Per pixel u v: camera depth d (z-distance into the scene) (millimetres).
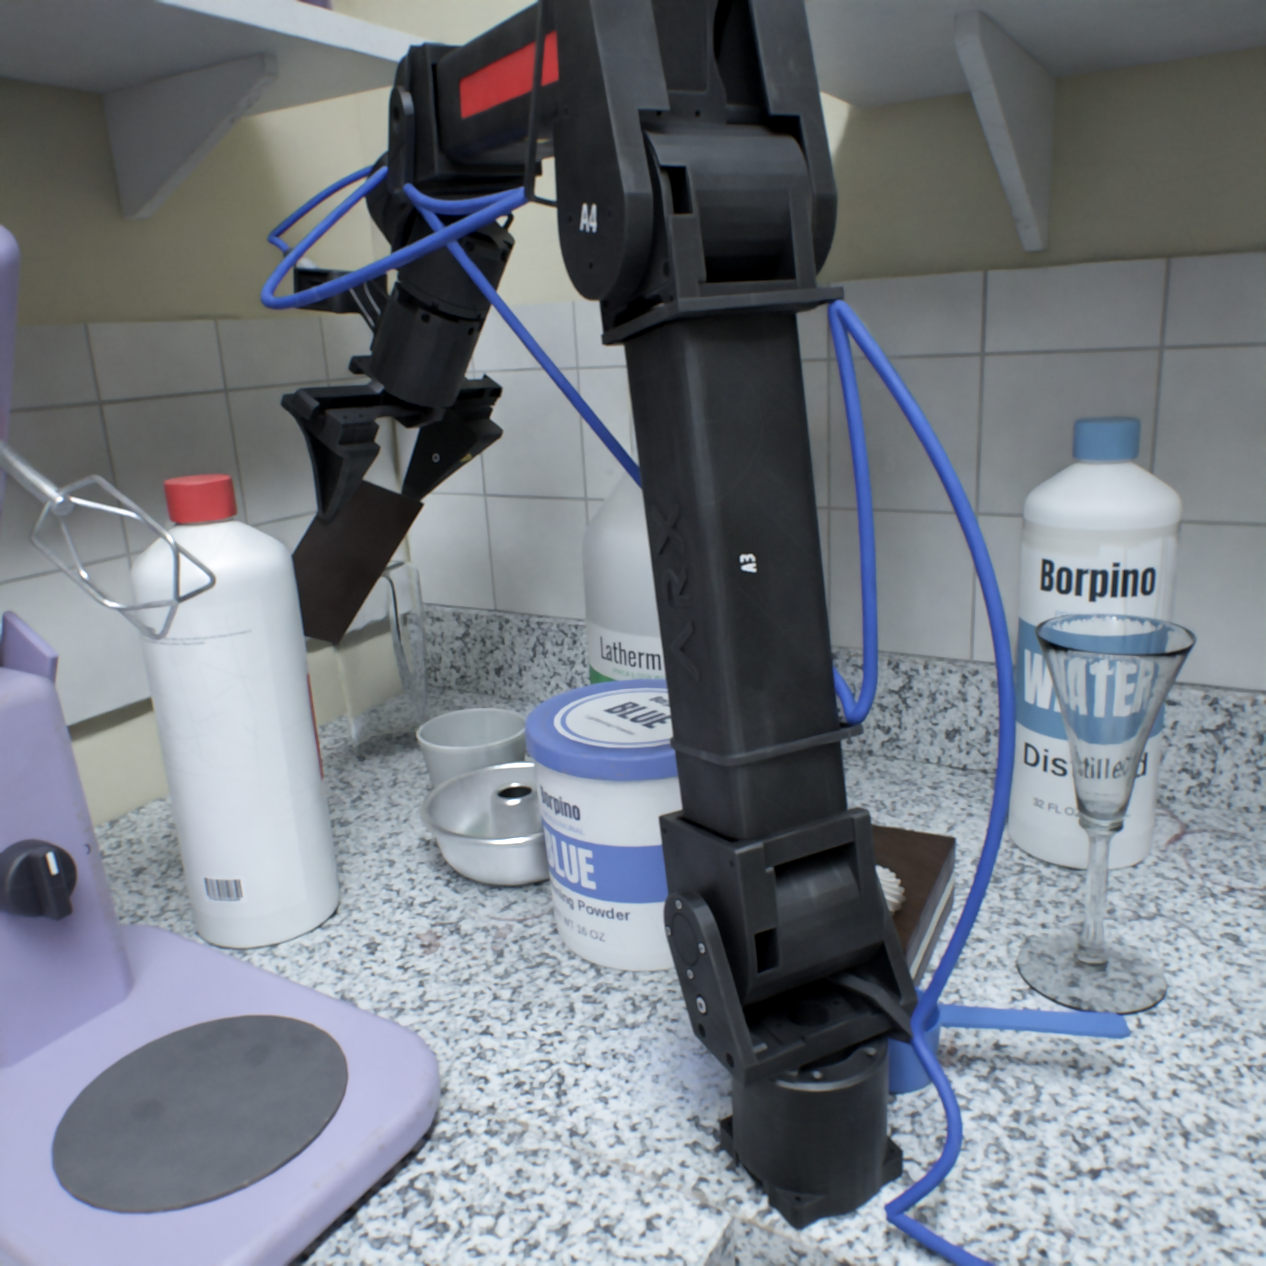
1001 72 541
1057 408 703
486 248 592
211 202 818
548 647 960
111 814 794
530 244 882
